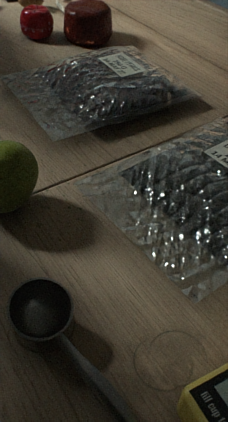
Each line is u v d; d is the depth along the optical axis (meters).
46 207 0.485
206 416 0.283
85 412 0.327
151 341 0.370
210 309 0.395
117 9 0.931
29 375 0.346
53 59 0.751
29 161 0.446
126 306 0.395
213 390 0.296
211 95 0.676
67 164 0.542
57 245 0.445
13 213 0.477
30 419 0.322
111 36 0.828
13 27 0.847
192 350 0.365
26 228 0.462
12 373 0.347
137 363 0.356
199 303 0.399
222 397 0.292
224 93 0.681
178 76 0.718
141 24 0.875
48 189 0.508
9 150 0.436
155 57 0.767
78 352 0.341
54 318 0.380
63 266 0.426
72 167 0.538
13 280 0.412
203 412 0.285
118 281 0.415
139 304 0.397
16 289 0.356
